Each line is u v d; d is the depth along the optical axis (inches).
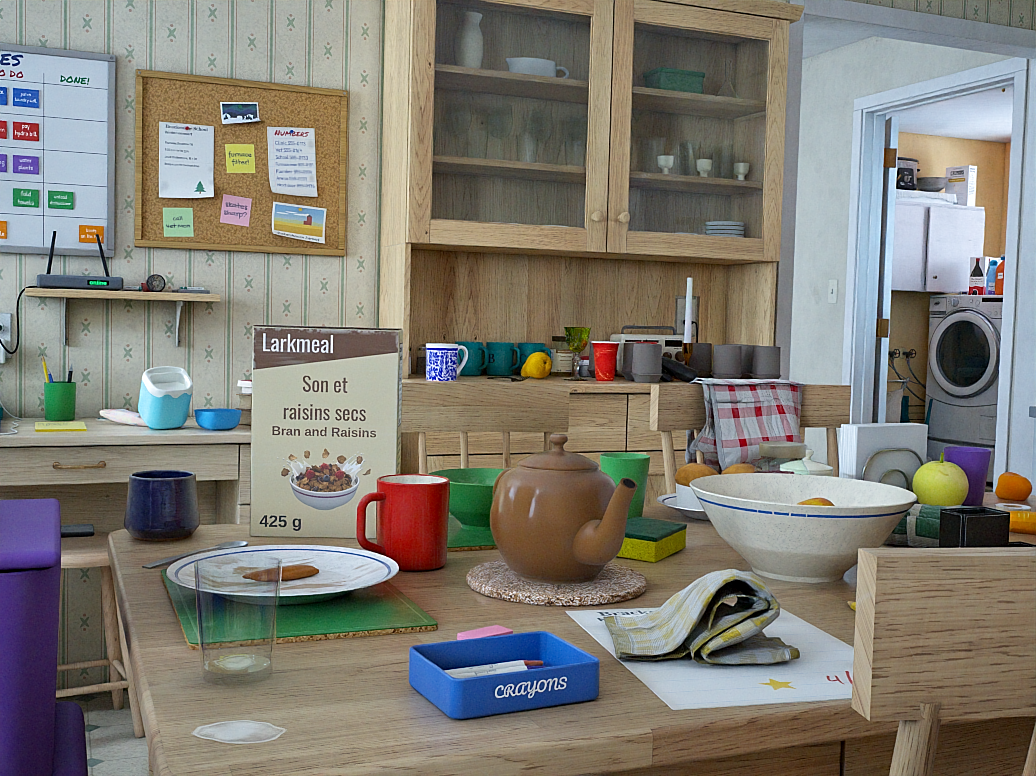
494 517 46.55
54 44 114.99
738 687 34.71
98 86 116.48
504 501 46.10
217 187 121.52
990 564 21.93
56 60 114.85
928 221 313.33
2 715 35.36
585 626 41.15
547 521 44.91
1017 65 176.23
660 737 31.06
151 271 119.88
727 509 48.45
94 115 116.51
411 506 48.87
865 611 21.99
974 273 296.98
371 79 127.32
